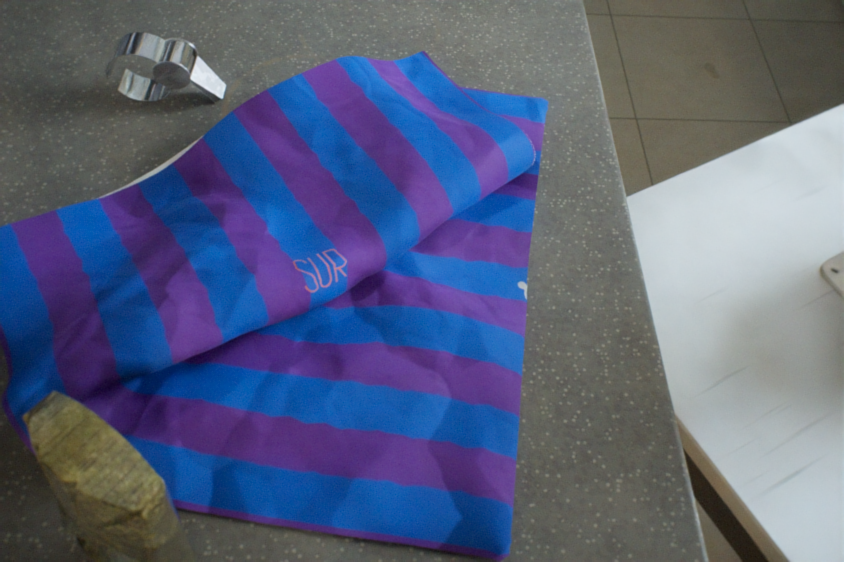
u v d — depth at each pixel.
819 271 0.594
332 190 0.408
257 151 0.423
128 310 0.348
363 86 0.442
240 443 0.351
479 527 0.338
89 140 0.448
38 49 0.484
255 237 0.388
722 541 1.271
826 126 0.679
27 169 0.433
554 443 0.369
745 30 1.972
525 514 0.350
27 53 0.481
